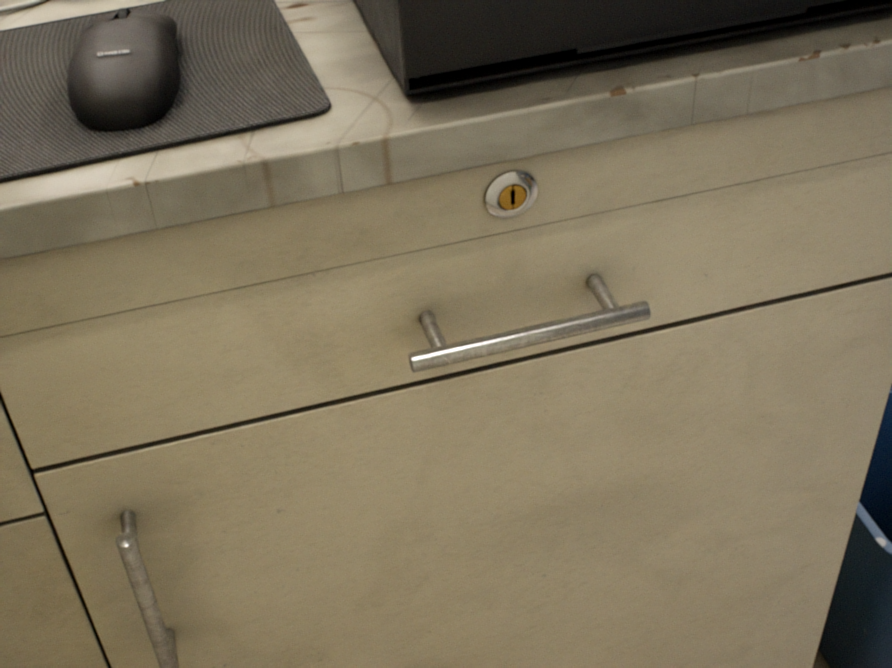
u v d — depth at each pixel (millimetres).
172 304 656
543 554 898
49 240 595
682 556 953
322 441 756
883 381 883
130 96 614
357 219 655
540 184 676
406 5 594
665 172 697
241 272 656
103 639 816
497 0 607
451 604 905
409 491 810
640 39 646
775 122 697
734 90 658
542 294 730
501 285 716
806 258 777
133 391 687
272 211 636
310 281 673
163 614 818
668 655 1044
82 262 623
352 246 666
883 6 683
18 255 596
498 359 755
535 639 968
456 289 708
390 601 881
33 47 704
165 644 771
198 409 710
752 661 1093
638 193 701
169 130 621
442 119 623
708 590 996
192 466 738
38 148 613
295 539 808
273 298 673
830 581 1043
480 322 730
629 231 718
